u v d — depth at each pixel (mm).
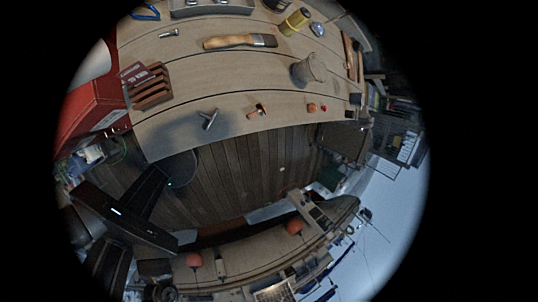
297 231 1386
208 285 860
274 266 1056
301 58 191
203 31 108
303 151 1549
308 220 1338
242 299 817
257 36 131
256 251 1383
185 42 113
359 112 376
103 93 98
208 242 1920
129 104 135
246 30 127
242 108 234
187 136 225
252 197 1665
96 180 635
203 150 1078
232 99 217
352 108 360
